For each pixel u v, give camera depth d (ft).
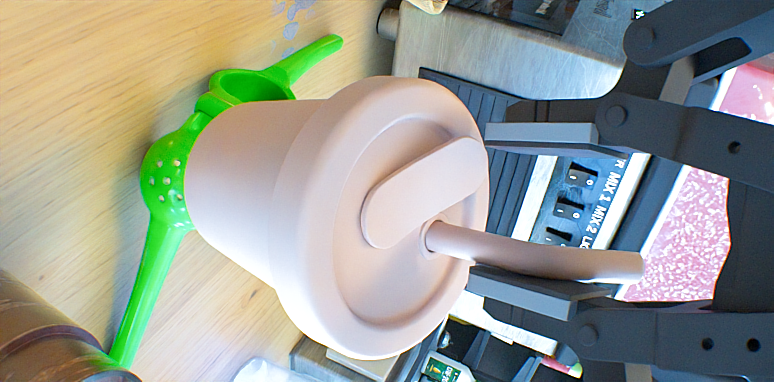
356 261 0.463
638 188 1.630
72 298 0.927
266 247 0.471
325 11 1.460
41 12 0.680
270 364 1.986
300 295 0.413
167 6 0.913
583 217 1.742
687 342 0.304
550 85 1.576
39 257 0.824
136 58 0.891
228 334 1.583
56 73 0.744
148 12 0.876
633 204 1.642
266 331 1.847
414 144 0.493
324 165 0.401
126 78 0.886
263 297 1.731
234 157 0.526
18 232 0.768
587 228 1.756
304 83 1.500
